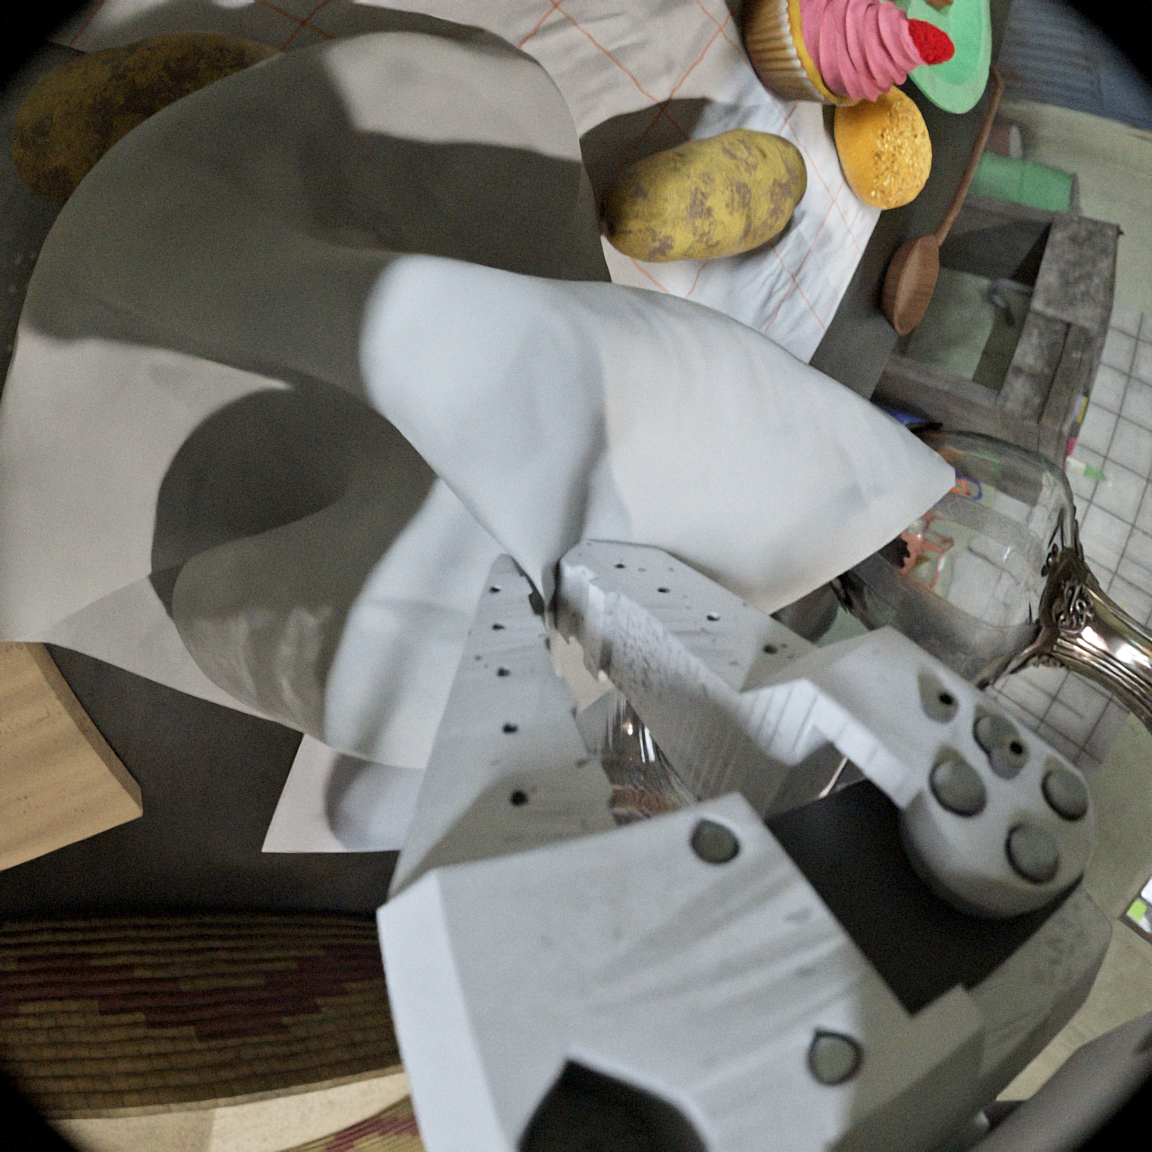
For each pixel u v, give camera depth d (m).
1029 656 0.178
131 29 0.056
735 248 0.169
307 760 0.196
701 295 0.206
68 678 0.125
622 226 0.148
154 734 0.152
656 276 0.190
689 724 0.076
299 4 0.078
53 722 0.113
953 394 1.519
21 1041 0.077
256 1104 0.241
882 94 0.173
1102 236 1.086
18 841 0.112
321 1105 0.298
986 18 0.187
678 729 0.079
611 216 0.148
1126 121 1.026
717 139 0.146
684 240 0.154
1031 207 1.311
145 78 0.054
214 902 0.197
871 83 0.141
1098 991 1.008
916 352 2.072
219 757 0.173
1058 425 1.220
